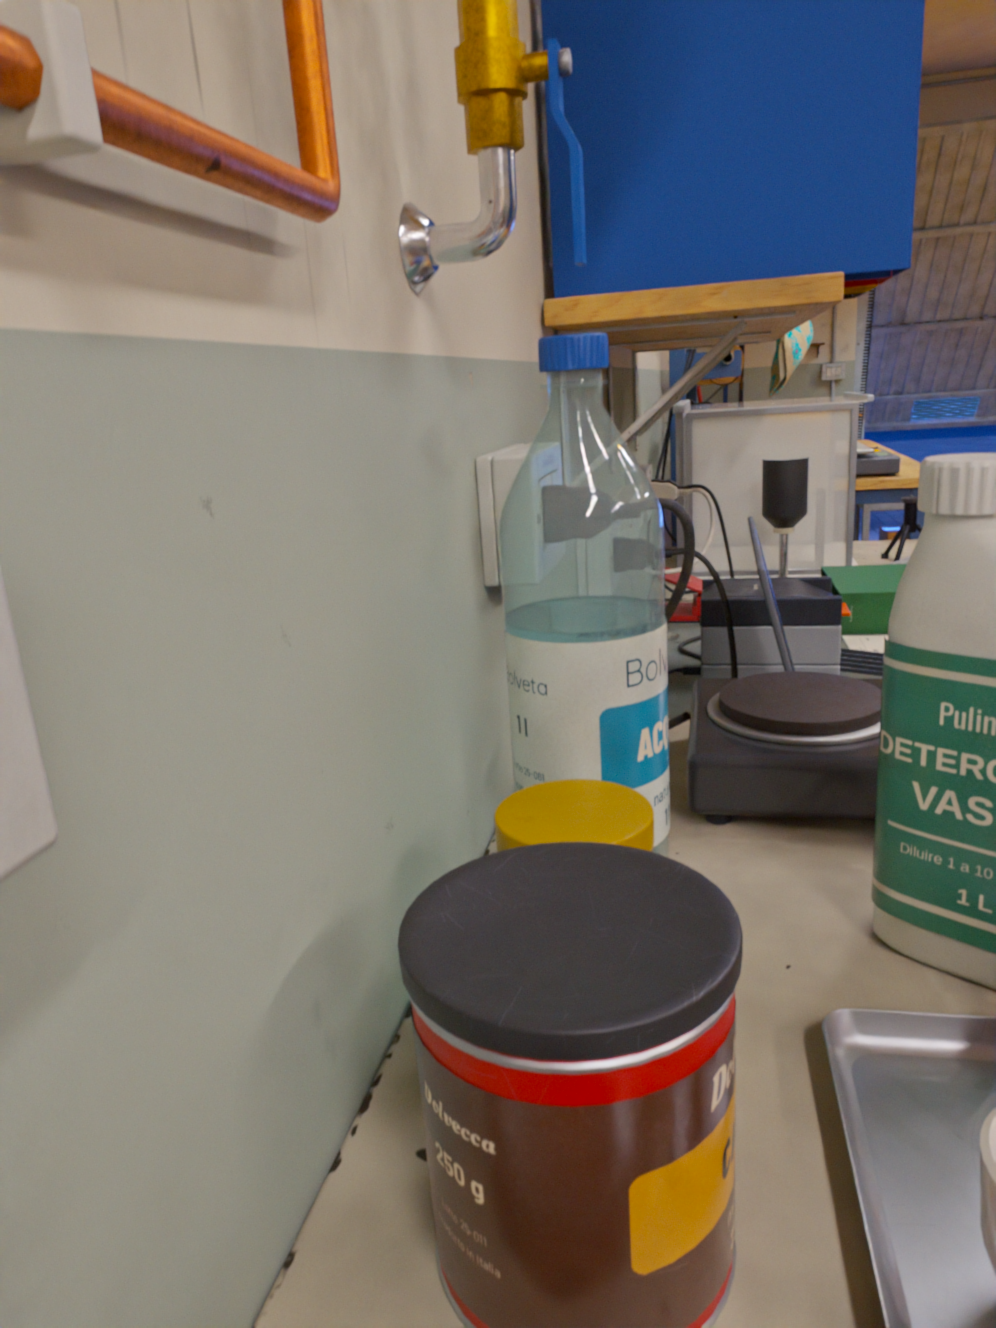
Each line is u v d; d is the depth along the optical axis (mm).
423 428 478
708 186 751
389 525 429
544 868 320
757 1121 364
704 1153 266
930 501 405
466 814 560
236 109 293
